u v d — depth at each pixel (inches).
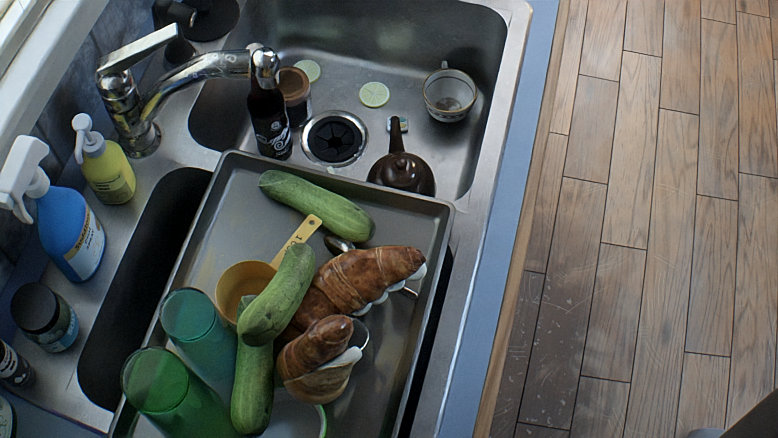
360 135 51.35
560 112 88.53
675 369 67.99
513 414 64.85
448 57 53.61
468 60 53.38
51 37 35.07
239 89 49.83
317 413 31.55
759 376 67.15
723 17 99.79
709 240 77.82
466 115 51.51
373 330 35.02
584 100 89.82
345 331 27.72
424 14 51.34
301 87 49.77
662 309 72.44
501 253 38.44
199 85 44.19
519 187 41.12
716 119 88.64
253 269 35.75
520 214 40.06
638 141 86.23
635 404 65.58
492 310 36.28
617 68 93.23
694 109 89.53
